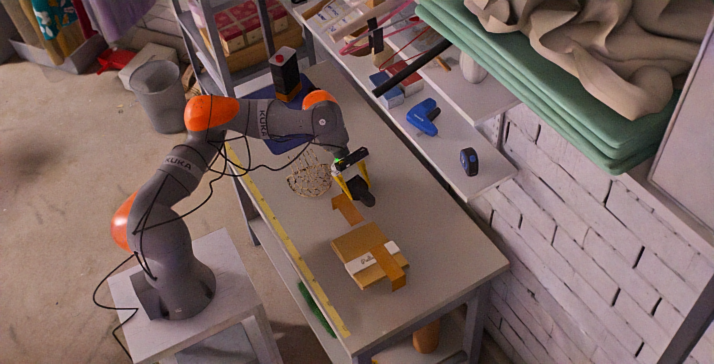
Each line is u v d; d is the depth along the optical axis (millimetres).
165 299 2219
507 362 2633
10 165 3803
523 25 969
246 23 2783
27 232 3477
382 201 2331
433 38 1833
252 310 2306
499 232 2233
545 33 924
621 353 1879
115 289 2372
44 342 3052
